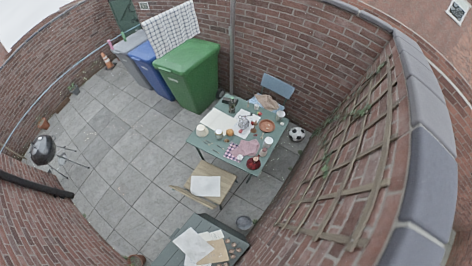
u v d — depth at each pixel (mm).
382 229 282
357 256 294
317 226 610
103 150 2183
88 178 1980
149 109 2516
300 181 1379
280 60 1641
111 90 2717
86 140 2245
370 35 880
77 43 2097
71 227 1289
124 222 1768
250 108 1680
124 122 2403
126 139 2277
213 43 1754
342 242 375
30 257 430
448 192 220
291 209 1084
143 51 1669
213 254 1188
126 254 1577
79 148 2178
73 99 2649
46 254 627
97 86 2784
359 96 1105
